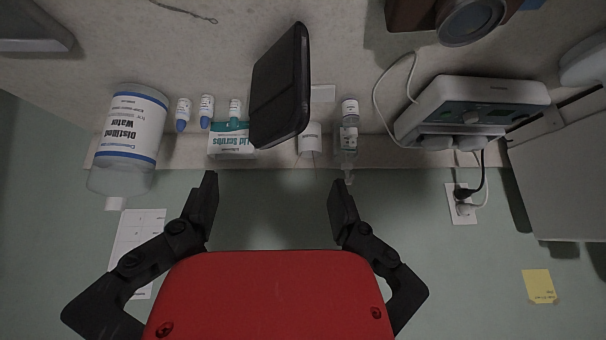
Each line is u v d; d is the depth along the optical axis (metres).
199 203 0.130
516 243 0.602
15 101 0.639
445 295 0.550
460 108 0.405
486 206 0.630
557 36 0.334
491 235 0.604
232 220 0.573
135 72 0.385
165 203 0.576
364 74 0.405
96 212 0.559
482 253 0.588
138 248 0.112
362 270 0.113
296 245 0.564
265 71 0.318
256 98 0.319
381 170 0.644
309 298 0.095
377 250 0.139
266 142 0.289
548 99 0.403
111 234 0.545
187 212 0.133
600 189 0.437
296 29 0.288
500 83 0.401
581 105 0.470
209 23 0.300
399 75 0.410
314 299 0.096
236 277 0.097
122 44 0.329
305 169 0.626
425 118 0.442
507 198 0.642
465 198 0.607
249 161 0.604
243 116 0.537
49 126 0.622
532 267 0.584
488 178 0.658
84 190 0.574
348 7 0.283
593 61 0.334
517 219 0.624
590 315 0.556
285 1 0.274
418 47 0.348
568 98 0.497
